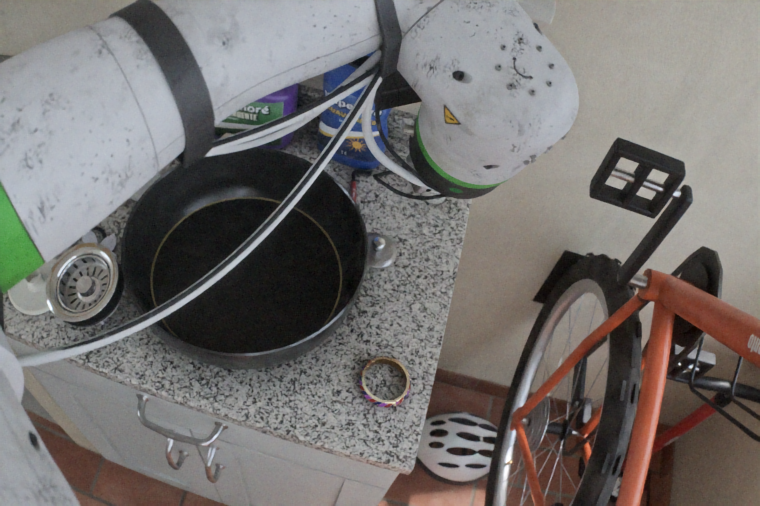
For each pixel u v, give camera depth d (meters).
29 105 0.285
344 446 0.781
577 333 1.467
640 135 0.959
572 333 1.472
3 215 0.283
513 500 1.656
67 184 0.304
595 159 1.029
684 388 1.561
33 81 0.289
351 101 0.913
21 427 0.242
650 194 1.056
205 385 0.798
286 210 0.430
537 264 1.296
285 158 0.917
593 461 0.818
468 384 1.801
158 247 0.891
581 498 0.815
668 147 0.961
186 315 0.841
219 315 0.849
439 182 0.560
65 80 0.297
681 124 0.915
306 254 0.922
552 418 1.808
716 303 0.625
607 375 0.874
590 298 1.344
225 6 0.354
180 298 0.399
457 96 0.423
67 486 0.245
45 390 1.172
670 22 0.778
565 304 1.253
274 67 0.382
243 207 0.952
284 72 0.392
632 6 0.779
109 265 0.778
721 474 1.391
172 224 0.912
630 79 0.880
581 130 0.988
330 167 1.026
